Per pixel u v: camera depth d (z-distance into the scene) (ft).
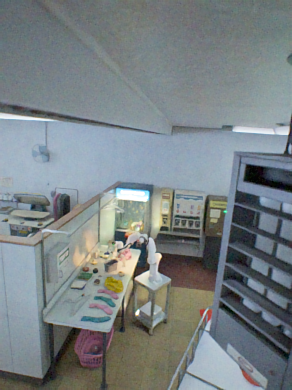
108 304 9.543
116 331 11.858
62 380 9.279
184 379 5.878
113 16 1.715
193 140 17.512
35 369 8.906
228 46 2.133
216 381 5.706
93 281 10.968
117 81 3.247
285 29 1.732
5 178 20.000
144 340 11.438
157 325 12.422
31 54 1.440
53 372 9.261
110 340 10.286
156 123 8.046
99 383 9.275
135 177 18.622
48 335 9.174
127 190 16.585
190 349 11.098
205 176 17.951
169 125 14.662
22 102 1.405
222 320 2.964
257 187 2.448
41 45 1.527
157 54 2.473
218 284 2.983
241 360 2.739
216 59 2.504
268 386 2.460
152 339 11.526
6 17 1.212
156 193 18.685
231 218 2.755
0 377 9.181
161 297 14.651
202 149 17.568
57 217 18.570
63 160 19.049
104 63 2.658
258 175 2.771
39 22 1.482
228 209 2.779
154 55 2.510
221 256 2.914
